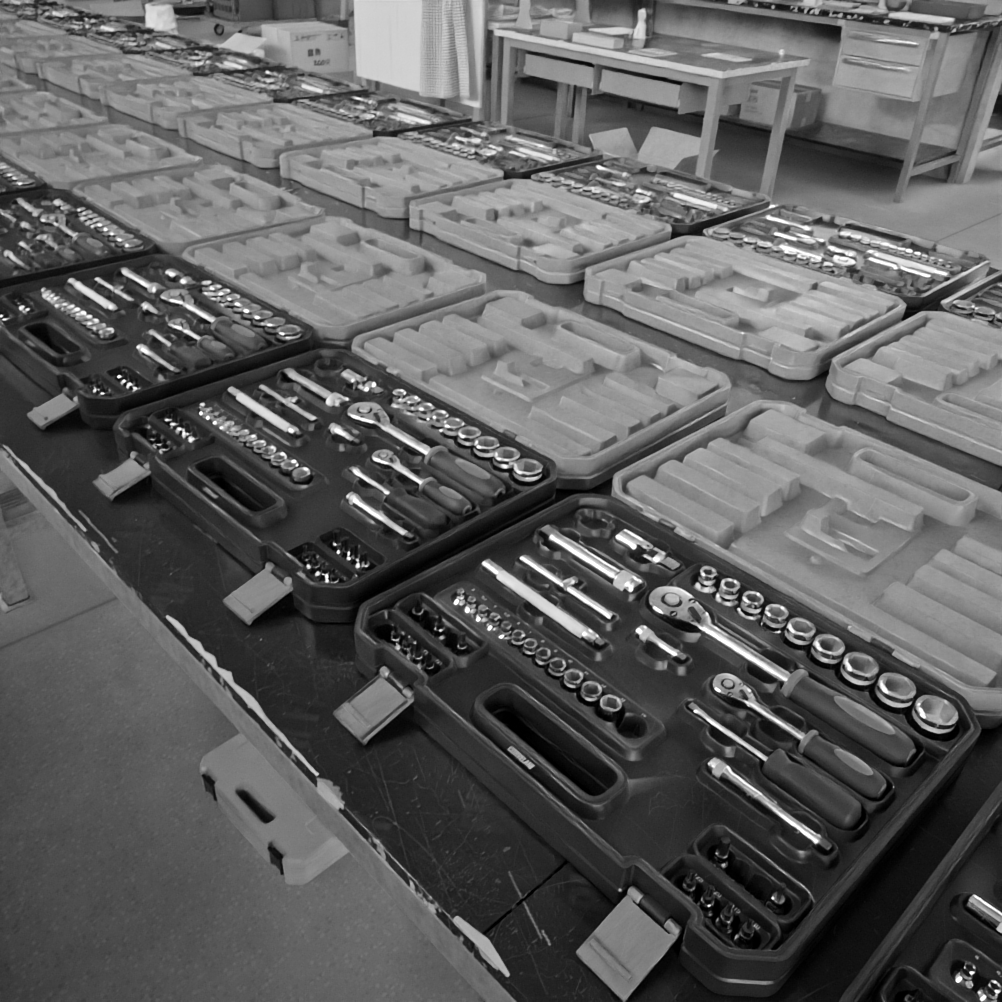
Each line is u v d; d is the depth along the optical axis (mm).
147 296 1424
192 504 975
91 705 1762
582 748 703
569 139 5821
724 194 2016
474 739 704
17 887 1445
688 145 4022
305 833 1473
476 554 901
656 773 699
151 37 3540
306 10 8768
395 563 878
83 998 1308
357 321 1350
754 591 856
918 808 672
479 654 792
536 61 4061
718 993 589
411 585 853
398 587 850
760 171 5348
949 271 1657
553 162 2191
